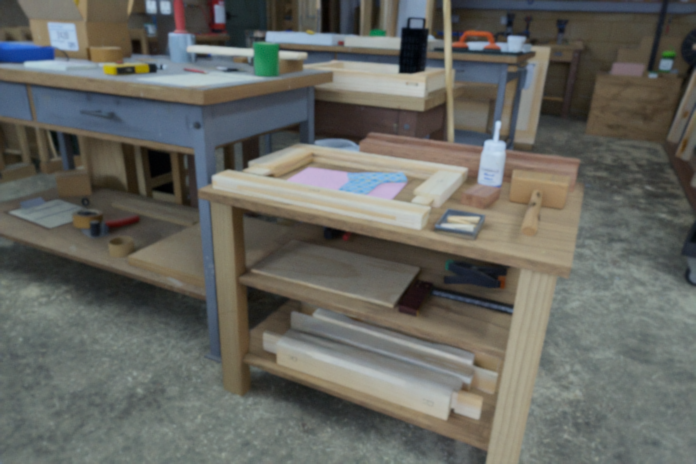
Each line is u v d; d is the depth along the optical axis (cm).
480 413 125.7
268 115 161.7
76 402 142.5
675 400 152.4
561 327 187.3
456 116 448.1
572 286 217.6
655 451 133.6
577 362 167.9
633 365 167.6
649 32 594.2
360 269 138.0
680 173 383.5
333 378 133.8
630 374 163.1
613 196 338.5
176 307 190.5
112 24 192.4
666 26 585.5
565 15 624.8
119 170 255.7
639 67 500.7
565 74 645.8
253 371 157.6
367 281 131.7
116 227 203.2
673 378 162.1
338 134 199.9
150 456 126.0
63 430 132.9
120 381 151.2
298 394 148.7
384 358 135.3
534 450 132.3
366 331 145.9
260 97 156.0
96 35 186.8
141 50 417.3
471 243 100.0
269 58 153.5
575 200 127.6
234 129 147.6
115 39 194.8
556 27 633.1
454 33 633.0
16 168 323.6
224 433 133.8
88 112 146.4
